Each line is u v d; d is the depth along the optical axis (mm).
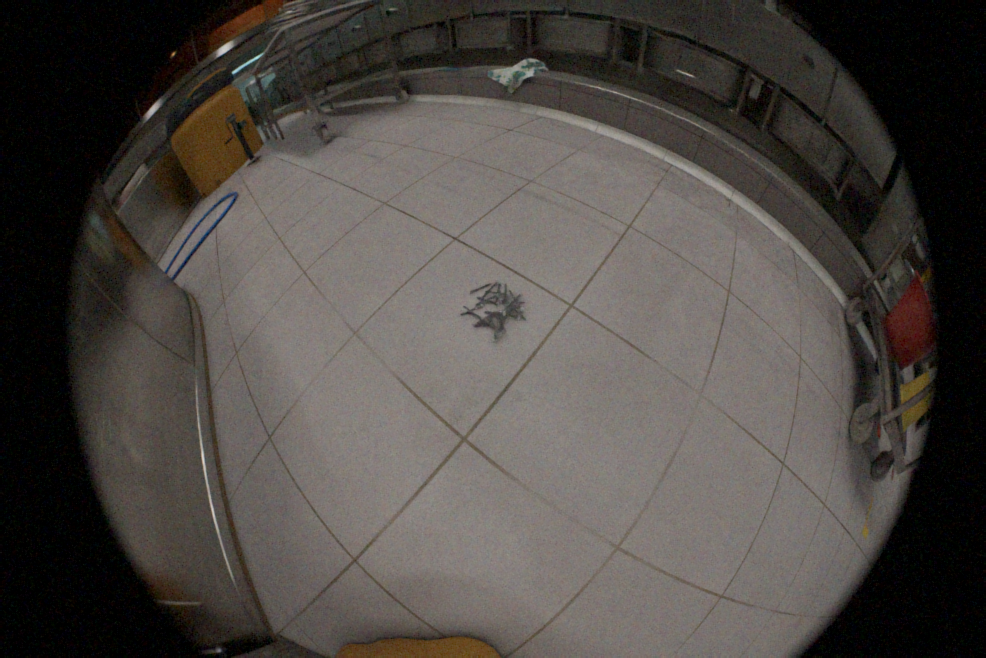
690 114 649
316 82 2113
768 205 578
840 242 365
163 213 931
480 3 773
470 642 219
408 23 1033
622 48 781
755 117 611
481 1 756
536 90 867
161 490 135
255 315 537
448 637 231
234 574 197
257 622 148
